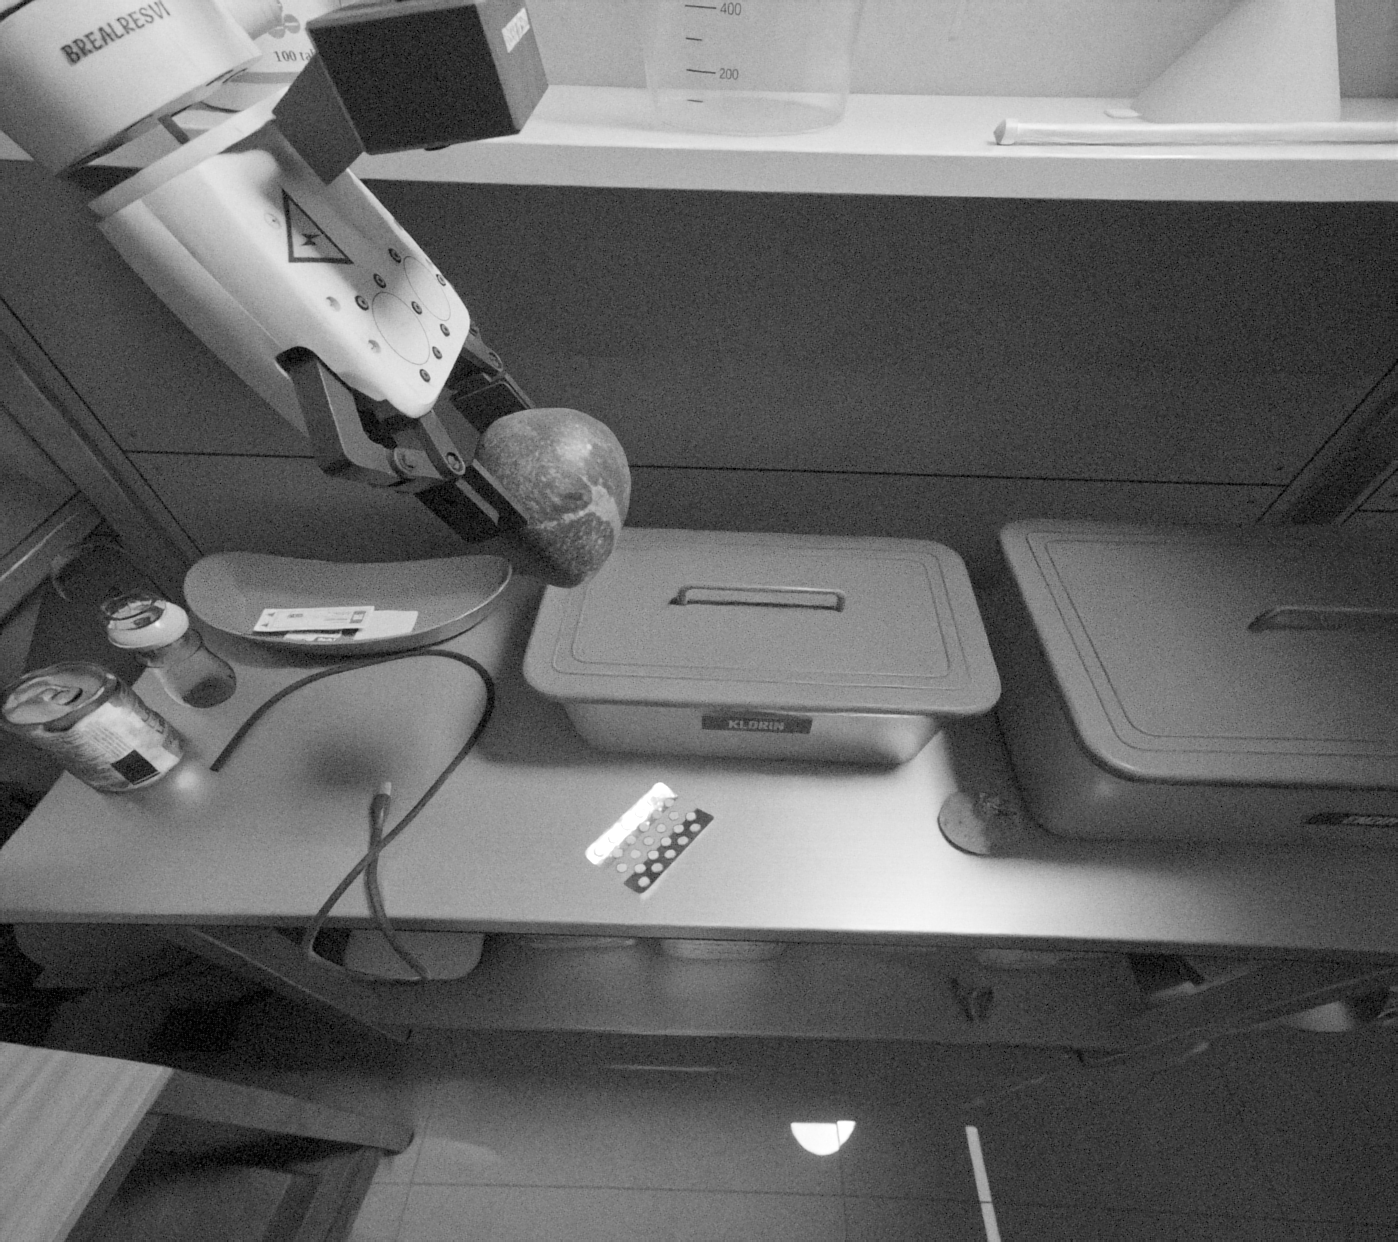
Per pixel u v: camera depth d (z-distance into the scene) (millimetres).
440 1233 1026
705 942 1030
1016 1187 1075
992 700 521
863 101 437
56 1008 1218
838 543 643
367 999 1024
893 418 643
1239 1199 1076
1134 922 535
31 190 514
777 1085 1156
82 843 562
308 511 748
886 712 516
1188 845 580
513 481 320
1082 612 546
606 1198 1054
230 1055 1172
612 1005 1060
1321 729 472
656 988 1077
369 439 258
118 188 216
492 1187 1061
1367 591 569
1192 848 578
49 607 884
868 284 549
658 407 640
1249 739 465
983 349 589
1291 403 622
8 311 585
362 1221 1034
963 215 510
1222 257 529
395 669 693
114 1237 842
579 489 325
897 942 544
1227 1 421
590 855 559
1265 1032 1231
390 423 279
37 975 1139
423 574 739
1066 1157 1102
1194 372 601
